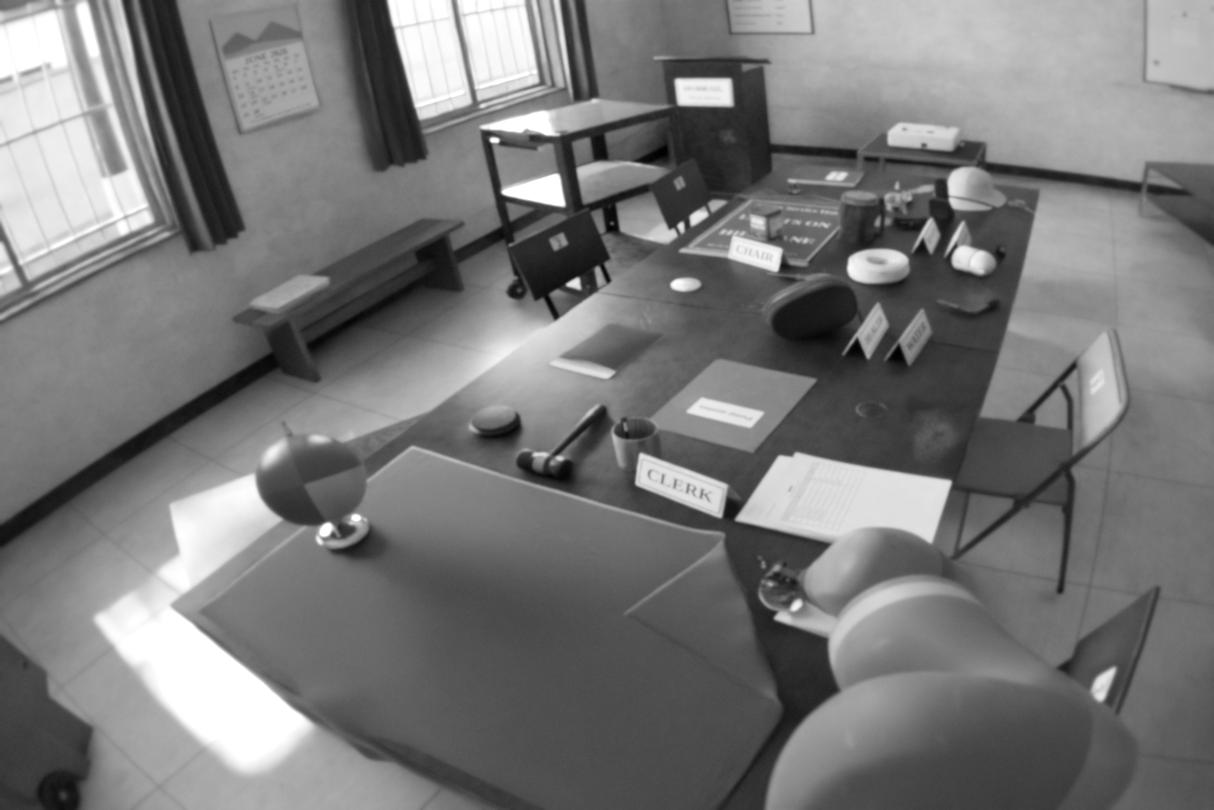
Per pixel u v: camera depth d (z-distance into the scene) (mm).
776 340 1889
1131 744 316
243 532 1799
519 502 1426
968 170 2652
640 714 956
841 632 554
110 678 1740
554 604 1176
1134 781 1173
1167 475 2124
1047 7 4195
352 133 3548
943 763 303
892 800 304
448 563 1284
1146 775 1177
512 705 987
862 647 508
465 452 1591
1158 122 4253
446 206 4250
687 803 804
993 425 1945
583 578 1227
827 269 2241
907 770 307
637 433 1513
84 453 2648
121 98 2555
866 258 2170
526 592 1206
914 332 1759
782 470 1417
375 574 1266
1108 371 1570
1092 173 4750
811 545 1240
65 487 2570
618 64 5333
